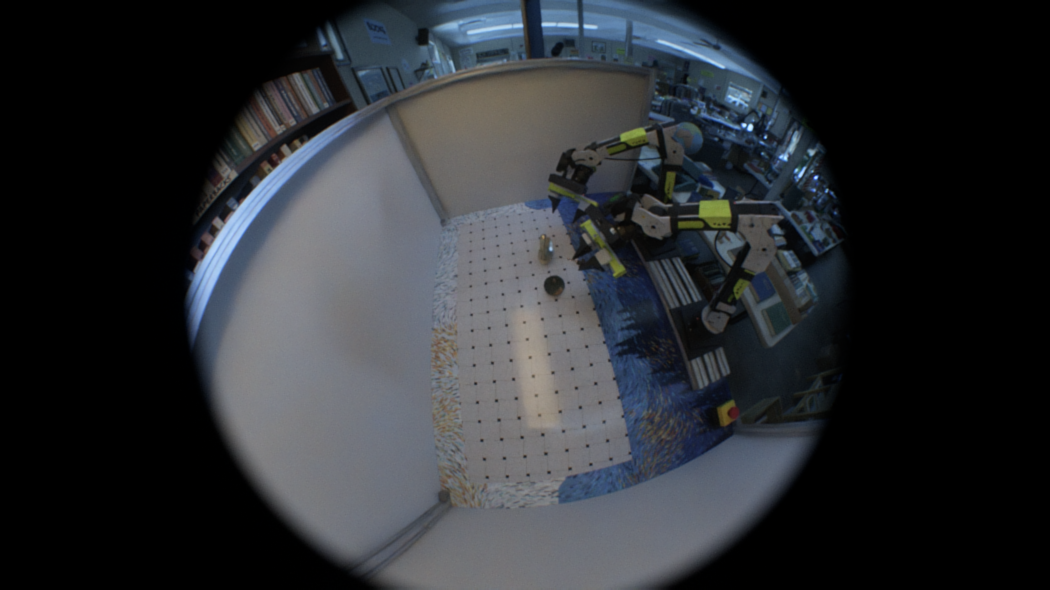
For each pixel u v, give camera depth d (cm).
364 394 31.7
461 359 62.8
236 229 9.5
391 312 48.2
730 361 112.3
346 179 33.3
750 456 21.3
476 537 24.7
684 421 43.8
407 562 12.9
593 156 50.3
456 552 18.8
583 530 24.1
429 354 63.8
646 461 40.4
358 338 34.5
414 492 31.9
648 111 54.6
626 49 195.9
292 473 10.2
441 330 68.9
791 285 53.4
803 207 94.6
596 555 15.5
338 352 28.3
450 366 62.2
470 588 9.5
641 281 69.2
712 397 44.9
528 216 91.6
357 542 11.1
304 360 20.5
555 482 41.7
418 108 50.1
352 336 32.9
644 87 47.4
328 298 28.3
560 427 49.7
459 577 11.8
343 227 33.4
